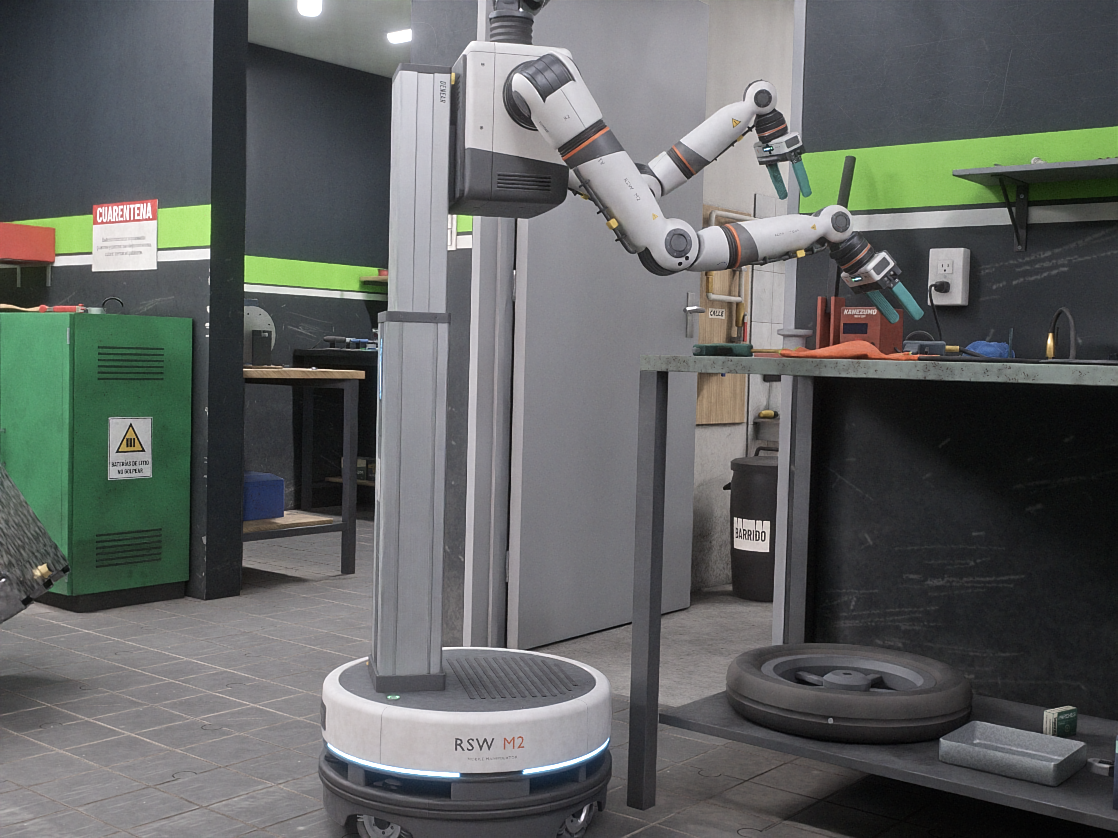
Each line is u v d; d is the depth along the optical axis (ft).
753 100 8.644
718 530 16.195
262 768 8.681
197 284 14.376
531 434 12.201
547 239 12.244
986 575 8.880
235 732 9.493
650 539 7.980
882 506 9.346
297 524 15.749
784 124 8.751
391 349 7.352
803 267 9.700
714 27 15.535
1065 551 8.545
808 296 9.679
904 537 9.246
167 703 10.203
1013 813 8.199
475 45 7.165
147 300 14.977
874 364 7.030
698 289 14.474
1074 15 8.437
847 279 7.649
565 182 7.333
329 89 22.977
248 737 9.366
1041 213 8.595
